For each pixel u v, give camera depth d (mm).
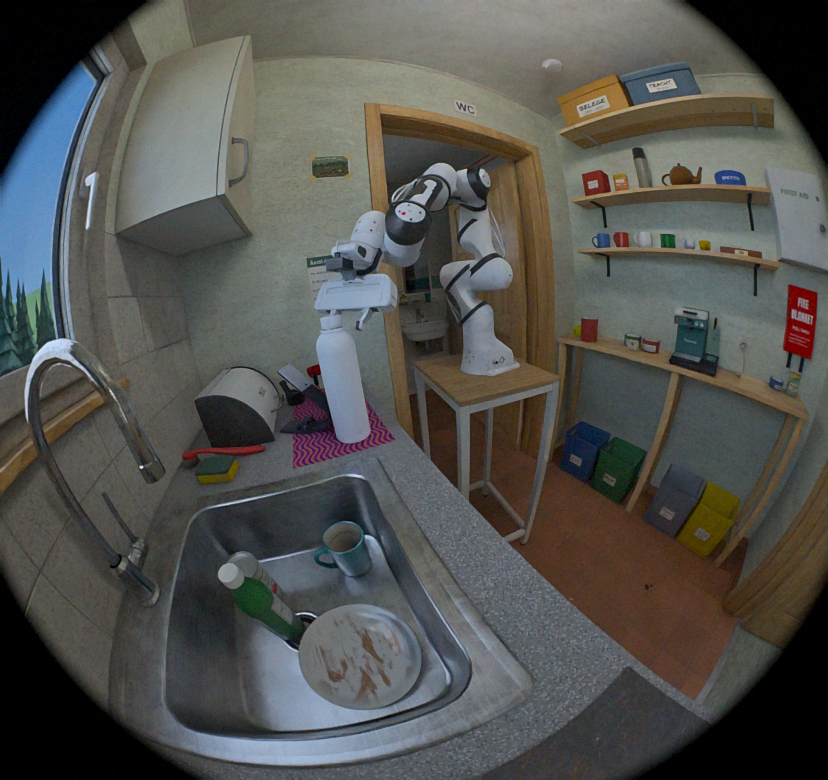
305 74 531
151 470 141
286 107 576
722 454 671
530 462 1702
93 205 146
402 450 539
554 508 1265
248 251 725
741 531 375
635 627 459
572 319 1518
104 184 166
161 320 507
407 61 637
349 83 624
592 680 87
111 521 178
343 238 855
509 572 250
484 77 748
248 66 268
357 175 798
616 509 1112
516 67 624
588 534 1026
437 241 2746
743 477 524
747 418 538
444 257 2783
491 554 281
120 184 210
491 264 754
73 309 175
